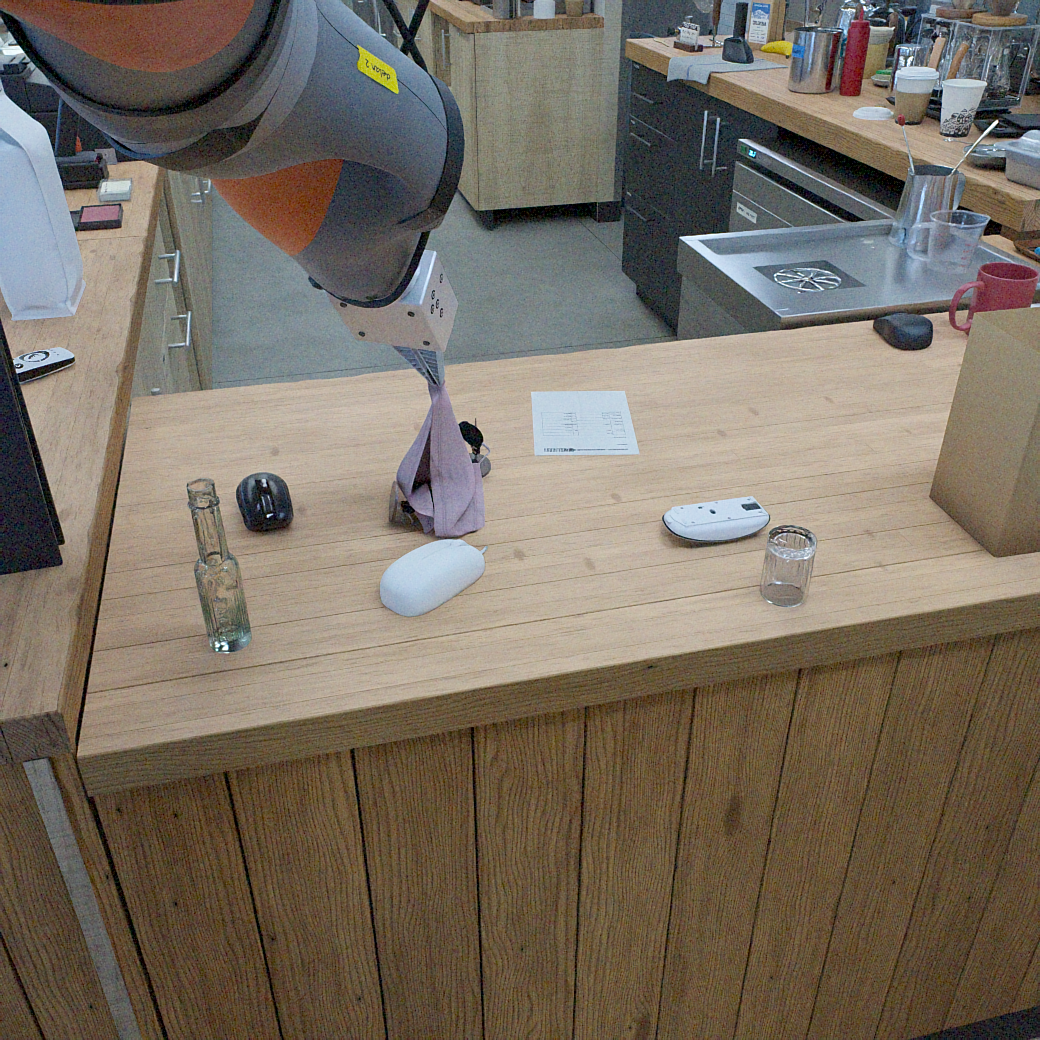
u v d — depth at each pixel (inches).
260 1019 40.99
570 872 41.09
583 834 40.11
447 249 185.16
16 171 53.93
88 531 39.38
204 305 133.13
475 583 39.70
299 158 22.50
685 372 56.40
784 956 48.13
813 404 52.94
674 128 134.80
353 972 40.93
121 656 36.09
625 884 42.37
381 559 41.12
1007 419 39.28
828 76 107.83
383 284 31.01
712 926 45.45
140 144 20.29
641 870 42.15
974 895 49.44
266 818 35.47
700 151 127.93
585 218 201.38
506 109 184.00
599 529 42.94
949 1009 54.76
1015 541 40.76
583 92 185.80
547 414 52.02
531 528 43.03
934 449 48.76
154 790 33.60
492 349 146.26
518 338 149.68
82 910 35.36
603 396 53.79
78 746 32.39
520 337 150.00
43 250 56.34
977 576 39.99
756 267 72.00
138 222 74.04
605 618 37.81
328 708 33.79
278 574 40.27
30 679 32.13
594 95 186.56
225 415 52.11
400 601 37.65
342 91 22.22
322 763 34.81
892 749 42.10
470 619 37.79
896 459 47.95
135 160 89.52
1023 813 46.84
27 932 35.44
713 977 47.57
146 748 32.43
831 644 37.75
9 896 34.40
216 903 37.01
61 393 49.77
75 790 32.79
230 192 26.58
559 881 41.21
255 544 42.08
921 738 42.19
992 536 40.98
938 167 74.79
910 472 46.91
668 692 37.17
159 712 33.68
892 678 39.83
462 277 172.34
